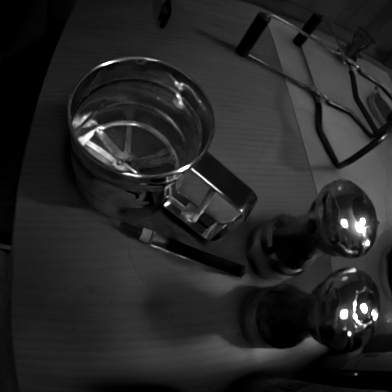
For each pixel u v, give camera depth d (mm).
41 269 221
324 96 416
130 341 224
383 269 331
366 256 340
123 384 207
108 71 212
